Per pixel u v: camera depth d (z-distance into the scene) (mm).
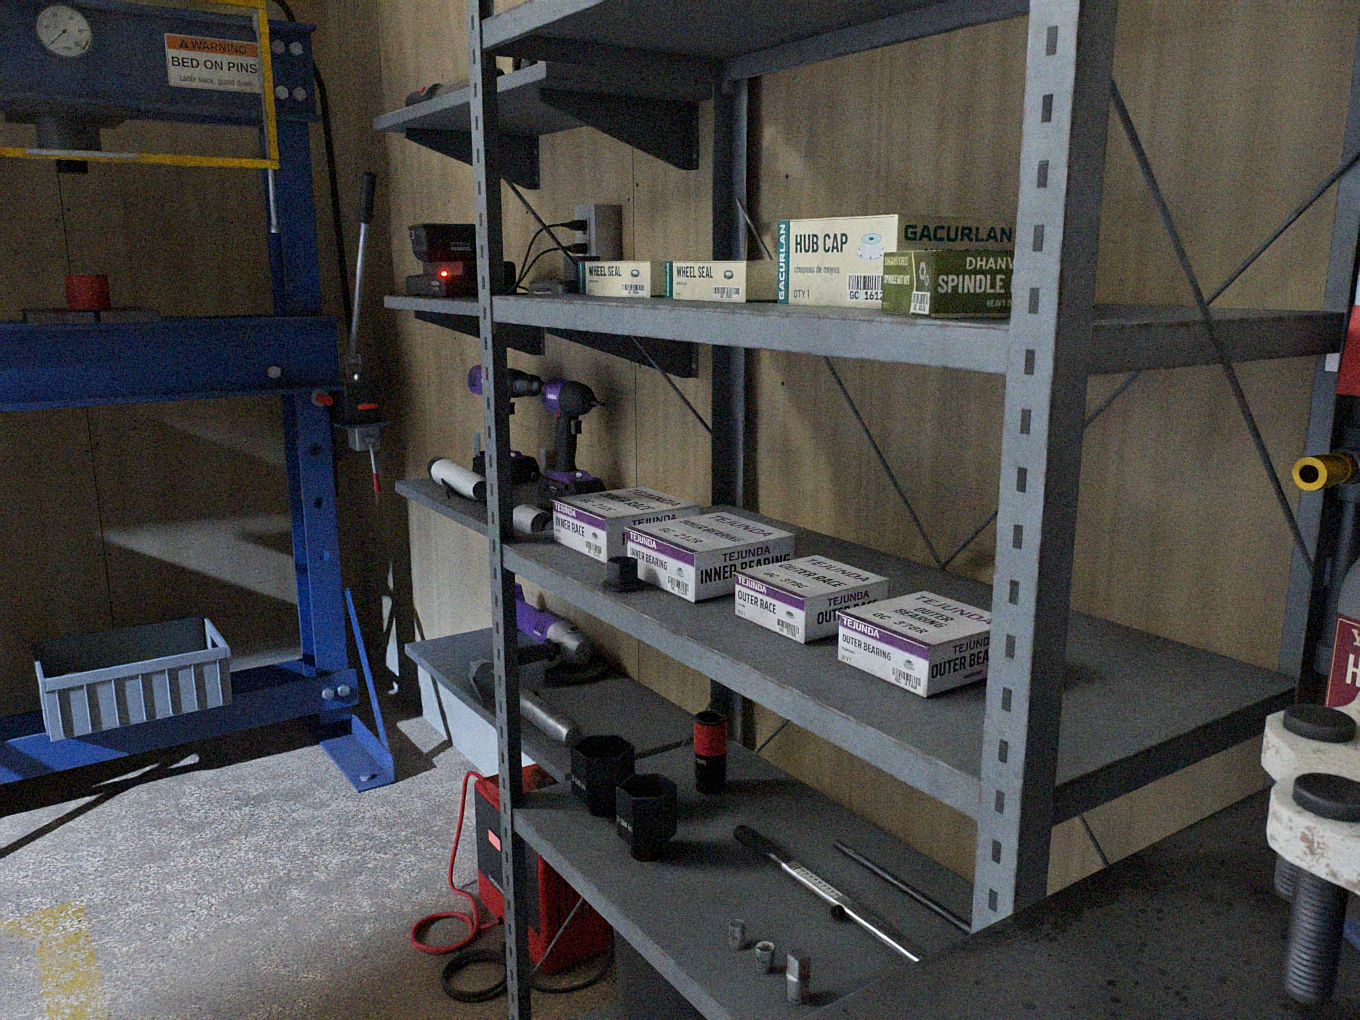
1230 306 998
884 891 1301
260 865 2313
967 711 886
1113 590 1139
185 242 2924
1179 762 849
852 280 974
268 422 3131
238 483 3114
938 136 1259
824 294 1006
